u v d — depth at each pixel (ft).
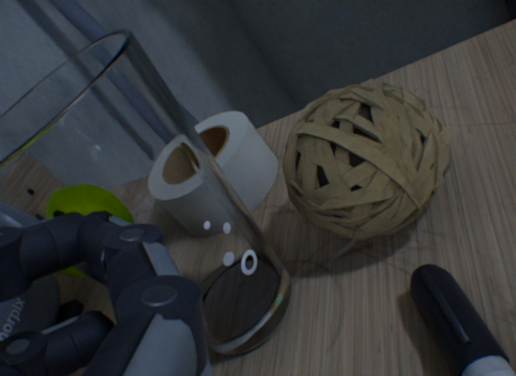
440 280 0.588
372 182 0.633
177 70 2.549
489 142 0.777
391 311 0.662
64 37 1.908
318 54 3.551
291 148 0.725
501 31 0.966
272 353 0.727
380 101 0.659
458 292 0.574
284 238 0.898
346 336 0.674
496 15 3.148
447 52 1.022
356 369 0.631
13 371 0.440
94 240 0.432
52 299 1.010
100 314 0.518
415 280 0.609
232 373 0.743
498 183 0.710
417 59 3.453
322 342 0.690
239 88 3.125
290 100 3.857
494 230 0.659
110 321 0.518
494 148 0.762
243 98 3.131
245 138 0.989
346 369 0.639
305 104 3.881
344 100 0.695
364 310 0.688
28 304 0.930
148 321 0.290
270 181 1.039
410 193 0.638
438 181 0.668
